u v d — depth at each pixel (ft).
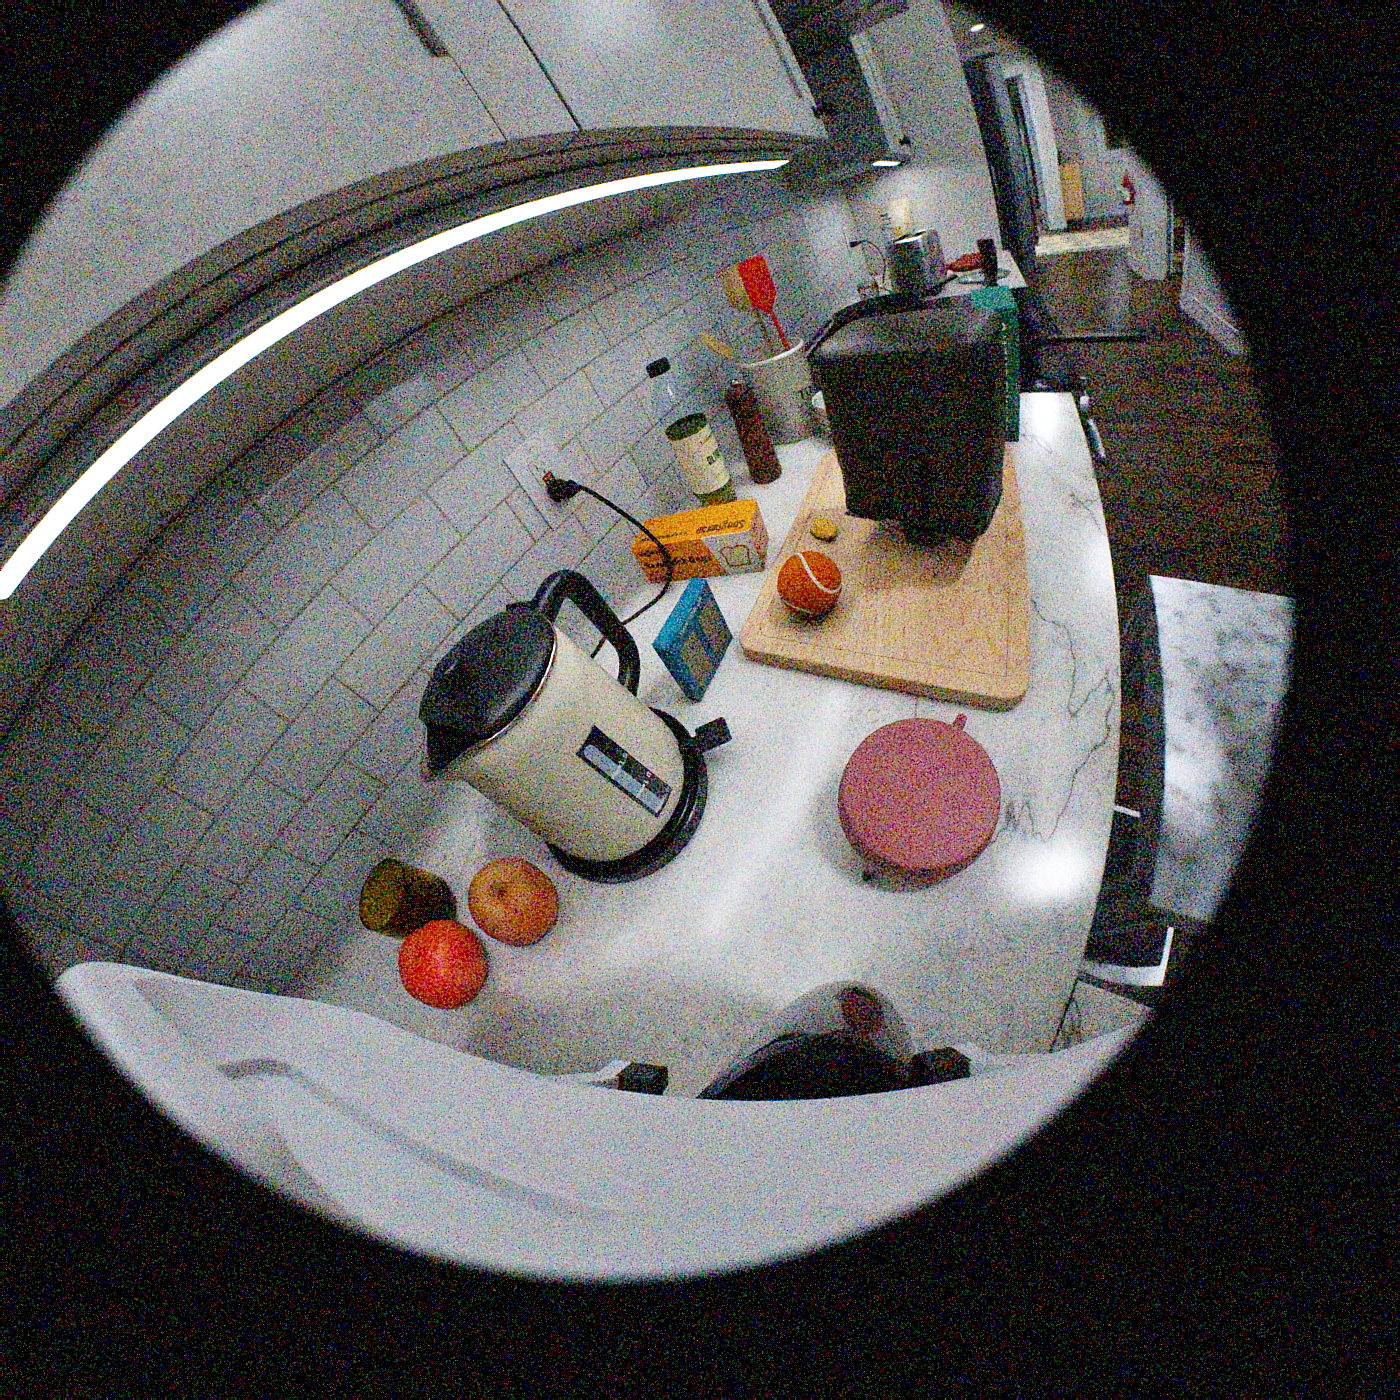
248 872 1.107
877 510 1.200
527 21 0.382
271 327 0.441
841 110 2.121
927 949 0.578
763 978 0.704
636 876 1.010
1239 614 0.605
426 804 1.617
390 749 1.489
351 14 0.246
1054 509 1.058
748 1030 0.630
